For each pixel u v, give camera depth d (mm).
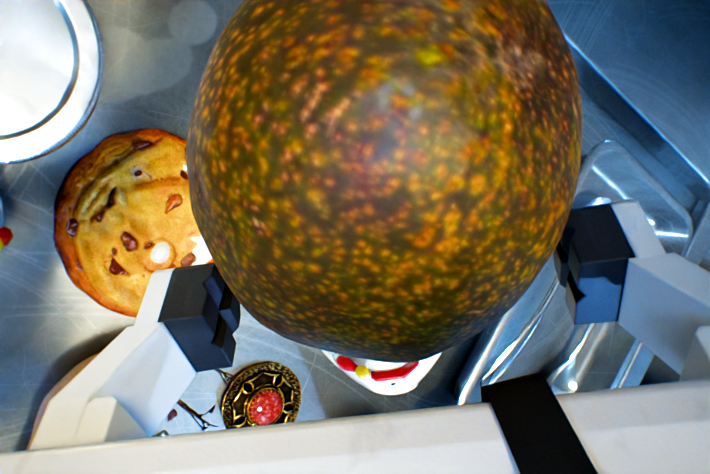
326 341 104
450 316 91
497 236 83
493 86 77
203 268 125
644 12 450
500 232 83
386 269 83
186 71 336
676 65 479
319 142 76
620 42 445
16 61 187
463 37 76
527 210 84
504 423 76
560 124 88
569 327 533
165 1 323
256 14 88
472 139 76
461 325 96
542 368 529
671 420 72
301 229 81
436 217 79
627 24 444
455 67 75
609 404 76
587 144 494
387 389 369
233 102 84
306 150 77
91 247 318
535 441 73
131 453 86
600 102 486
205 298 118
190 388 379
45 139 194
